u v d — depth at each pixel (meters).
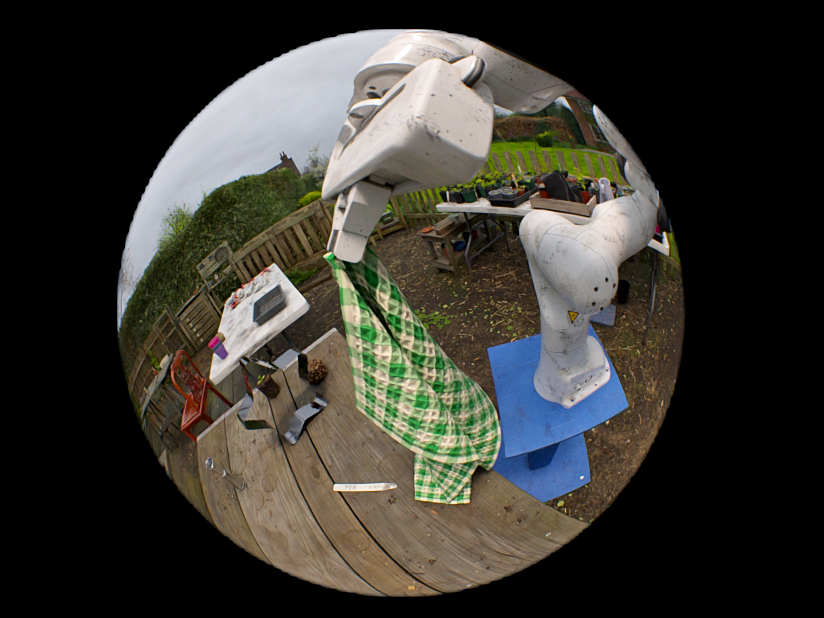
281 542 0.254
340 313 2.685
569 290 0.274
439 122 0.065
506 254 2.384
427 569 0.187
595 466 0.651
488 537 0.214
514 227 2.596
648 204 0.200
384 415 0.193
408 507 0.307
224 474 0.365
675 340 0.667
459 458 0.182
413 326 0.188
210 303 4.066
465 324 1.829
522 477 0.830
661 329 0.860
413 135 0.067
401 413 0.181
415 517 0.286
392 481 0.358
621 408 0.351
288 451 0.474
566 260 0.273
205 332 4.145
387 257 3.459
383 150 0.080
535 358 0.602
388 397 0.180
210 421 1.344
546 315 0.404
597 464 0.651
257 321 1.273
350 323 0.165
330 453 0.444
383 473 0.376
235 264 3.866
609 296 0.240
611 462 0.595
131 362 3.210
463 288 2.197
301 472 0.418
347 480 0.381
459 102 0.065
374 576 0.184
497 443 0.251
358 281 0.180
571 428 0.404
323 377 0.648
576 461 0.739
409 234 3.929
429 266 2.773
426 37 0.081
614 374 0.430
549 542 0.142
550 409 0.470
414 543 0.244
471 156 0.075
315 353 0.753
